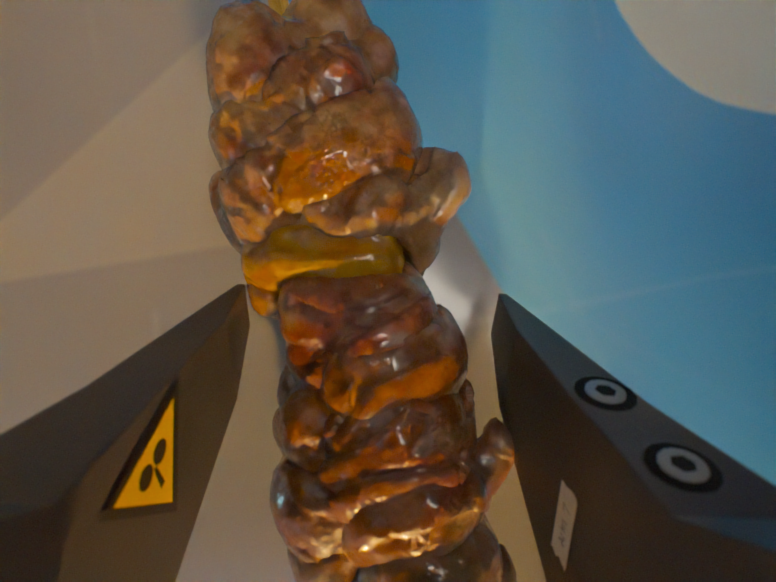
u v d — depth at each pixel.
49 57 0.120
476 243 0.120
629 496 0.063
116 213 0.118
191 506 0.086
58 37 0.121
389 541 0.088
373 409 0.089
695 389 0.119
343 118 0.093
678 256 0.121
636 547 0.062
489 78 0.123
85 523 0.058
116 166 0.119
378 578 0.089
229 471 0.115
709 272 0.121
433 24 0.123
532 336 0.090
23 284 0.117
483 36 0.123
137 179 0.119
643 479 0.060
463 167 0.100
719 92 0.124
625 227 0.121
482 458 0.096
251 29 0.097
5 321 0.116
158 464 0.073
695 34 0.125
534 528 0.090
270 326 0.118
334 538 0.091
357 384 0.089
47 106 0.120
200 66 0.121
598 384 0.077
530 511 0.091
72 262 0.117
